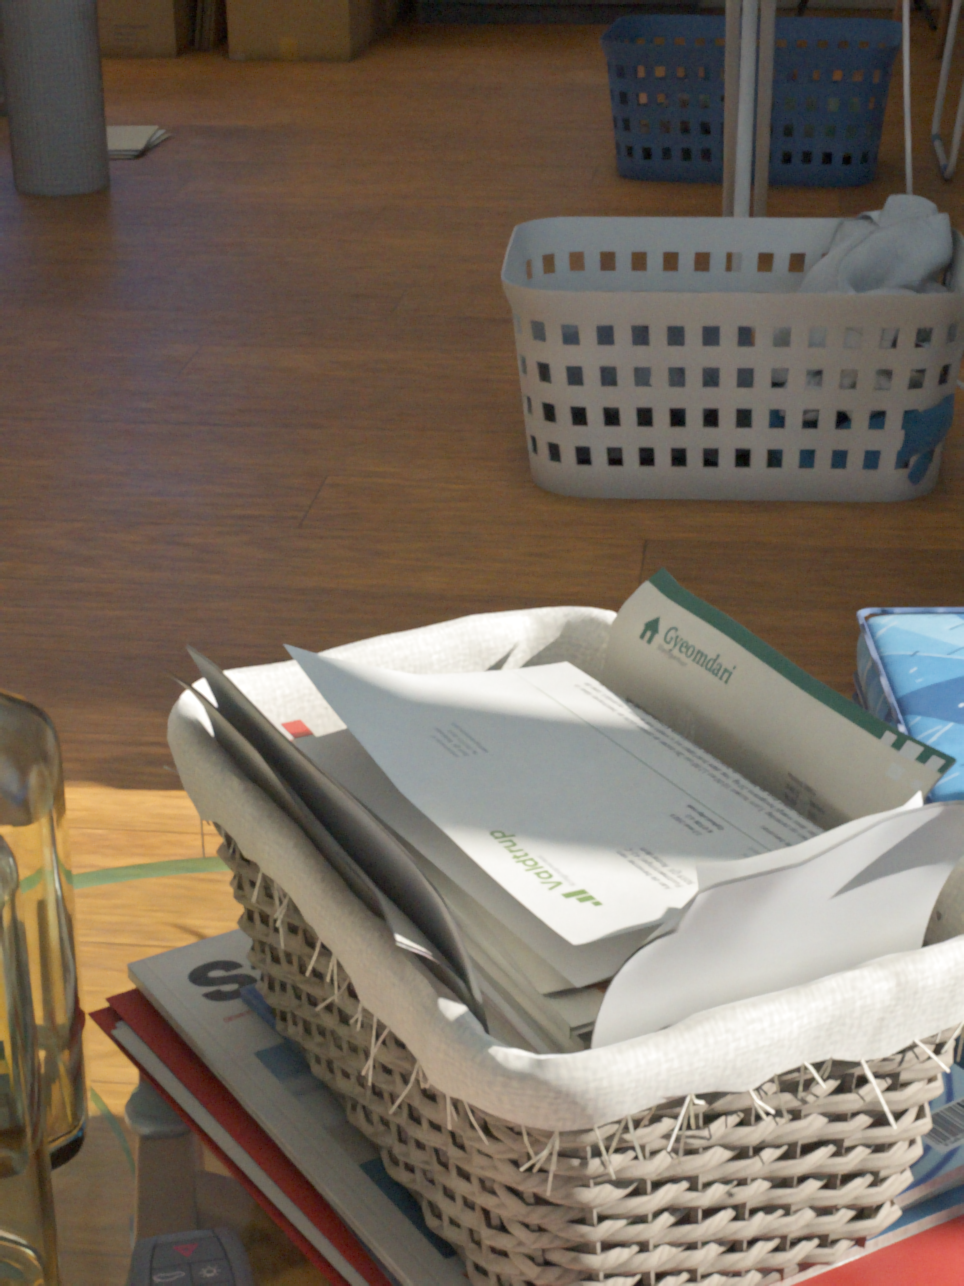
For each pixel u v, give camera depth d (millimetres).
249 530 2722
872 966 663
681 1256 695
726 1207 696
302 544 2678
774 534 2692
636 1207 669
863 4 6590
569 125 5025
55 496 2839
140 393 3232
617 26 4632
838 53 4290
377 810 773
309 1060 841
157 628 2451
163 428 3085
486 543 2675
